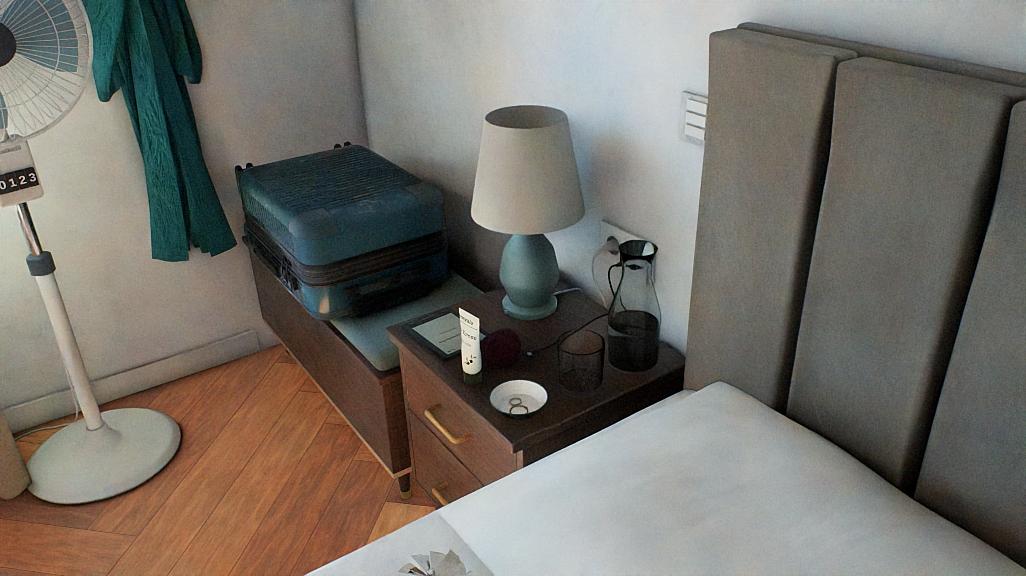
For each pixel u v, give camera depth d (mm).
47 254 1872
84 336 2259
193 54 2097
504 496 1020
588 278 1748
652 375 1455
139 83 1990
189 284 2373
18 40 1616
